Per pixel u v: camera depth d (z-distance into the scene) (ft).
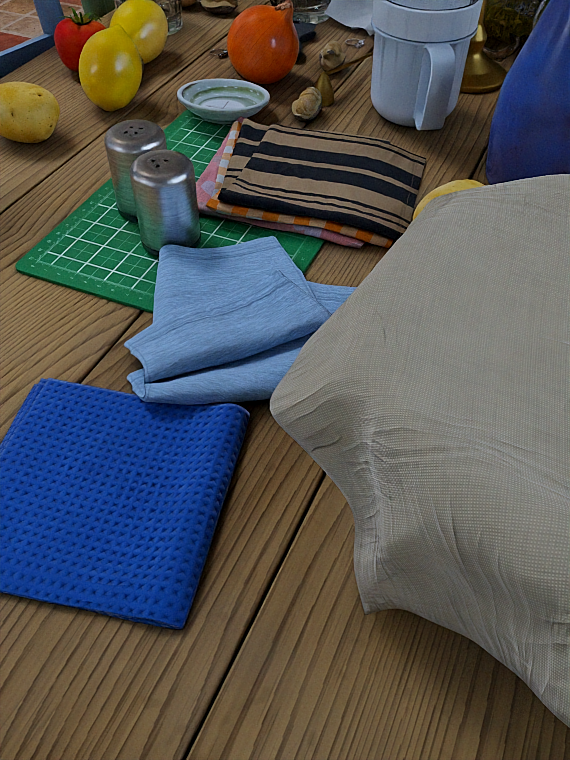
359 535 1.186
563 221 1.293
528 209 1.303
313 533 1.347
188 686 1.152
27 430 1.479
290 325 1.633
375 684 1.157
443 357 1.067
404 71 2.246
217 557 1.311
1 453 1.438
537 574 0.816
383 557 1.071
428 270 1.174
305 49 2.868
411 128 2.427
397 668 1.175
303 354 1.211
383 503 1.037
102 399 1.539
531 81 1.879
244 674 1.166
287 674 1.167
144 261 1.897
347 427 1.082
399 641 1.206
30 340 1.701
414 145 2.349
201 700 1.137
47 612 1.236
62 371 1.632
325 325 1.205
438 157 2.297
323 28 3.017
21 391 1.588
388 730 1.109
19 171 2.219
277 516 1.372
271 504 1.391
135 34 2.615
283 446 1.489
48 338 1.706
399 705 1.135
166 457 1.444
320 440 1.131
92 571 1.267
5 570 1.271
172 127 2.398
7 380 1.611
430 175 2.222
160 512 1.350
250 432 1.513
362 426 1.045
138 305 1.775
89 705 1.131
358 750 1.089
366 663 1.180
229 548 1.324
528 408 1.024
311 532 1.349
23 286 1.838
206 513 1.335
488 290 1.181
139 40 2.627
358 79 2.684
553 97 1.854
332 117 2.477
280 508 1.385
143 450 1.455
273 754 1.084
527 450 0.961
